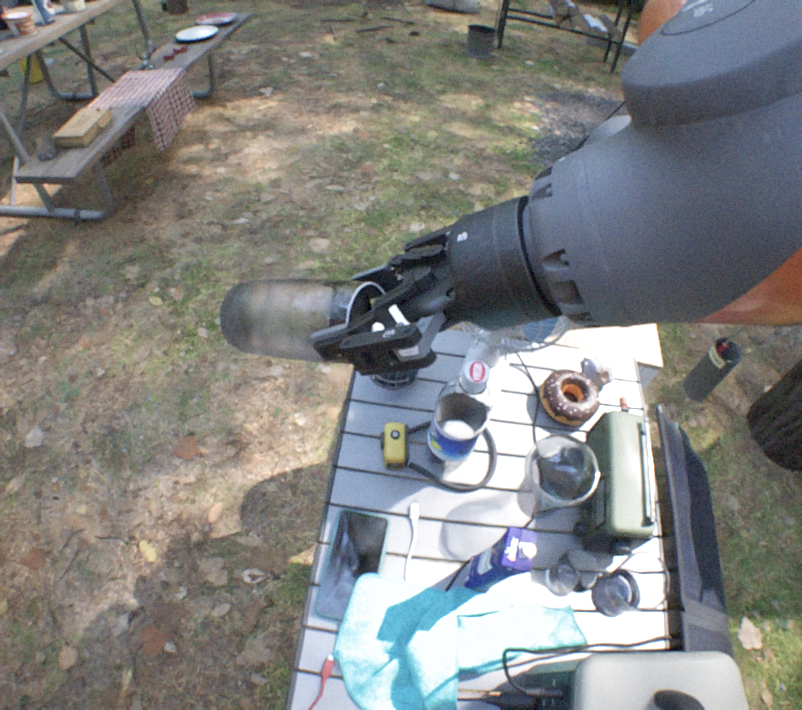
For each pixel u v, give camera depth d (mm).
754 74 143
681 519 1019
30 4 1762
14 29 1457
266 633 1070
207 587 1125
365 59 3137
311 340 350
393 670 531
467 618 577
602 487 633
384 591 603
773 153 151
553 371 815
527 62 3403
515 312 275
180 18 3727
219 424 1412
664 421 1167
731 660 393
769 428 1440
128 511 1218
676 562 925
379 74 2977
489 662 533
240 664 1016
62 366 1476
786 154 148
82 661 961
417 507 682
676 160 183
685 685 378
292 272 1807
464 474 724
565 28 3262
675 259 199
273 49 3198
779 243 163
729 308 202
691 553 1006
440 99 2798
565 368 859
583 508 685
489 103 2829
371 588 600
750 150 155
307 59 3089
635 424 671
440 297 289
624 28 3198
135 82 1873
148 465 1307
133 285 1715
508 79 3124
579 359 874
